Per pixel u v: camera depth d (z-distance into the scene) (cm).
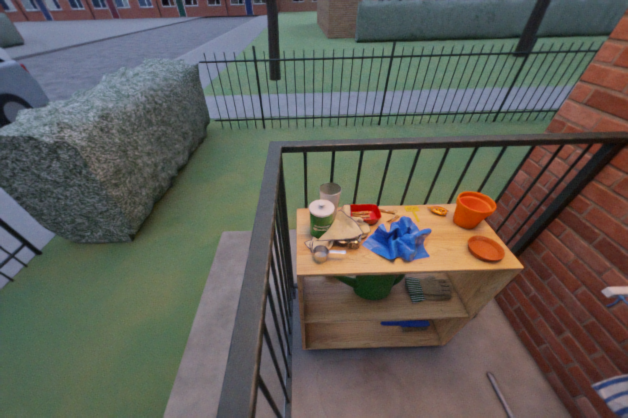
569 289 115.0
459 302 115.5
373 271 84.2
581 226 109.3
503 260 86.5
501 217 153.8
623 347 95.9
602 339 102.6
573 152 111.8
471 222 94.8
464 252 89.5
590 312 106.7
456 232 97.0
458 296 117.8
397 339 136.3
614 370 99.0
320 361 135.9
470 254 88.8
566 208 115.3
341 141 92.0
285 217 115.7
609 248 99.5
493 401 121.1
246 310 43.1
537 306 131.2
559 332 120.2
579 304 111.0
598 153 98.4
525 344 139.1
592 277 105.6
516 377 128.4
